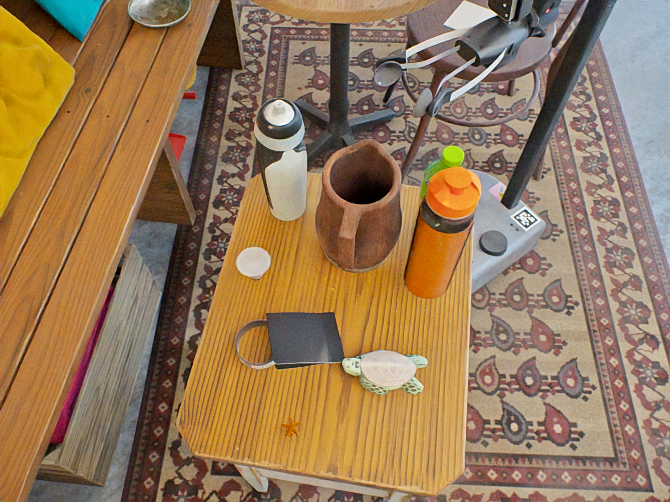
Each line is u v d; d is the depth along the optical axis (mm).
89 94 1436
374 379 777
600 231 1740
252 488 1359
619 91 2055
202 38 1570
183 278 1649
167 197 1631
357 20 1135
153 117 1398
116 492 1358
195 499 1346
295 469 742
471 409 1459
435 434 766
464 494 1355
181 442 1413
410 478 737
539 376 1505
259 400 788
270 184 854
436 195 673
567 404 1467
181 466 1384
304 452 753
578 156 1892
